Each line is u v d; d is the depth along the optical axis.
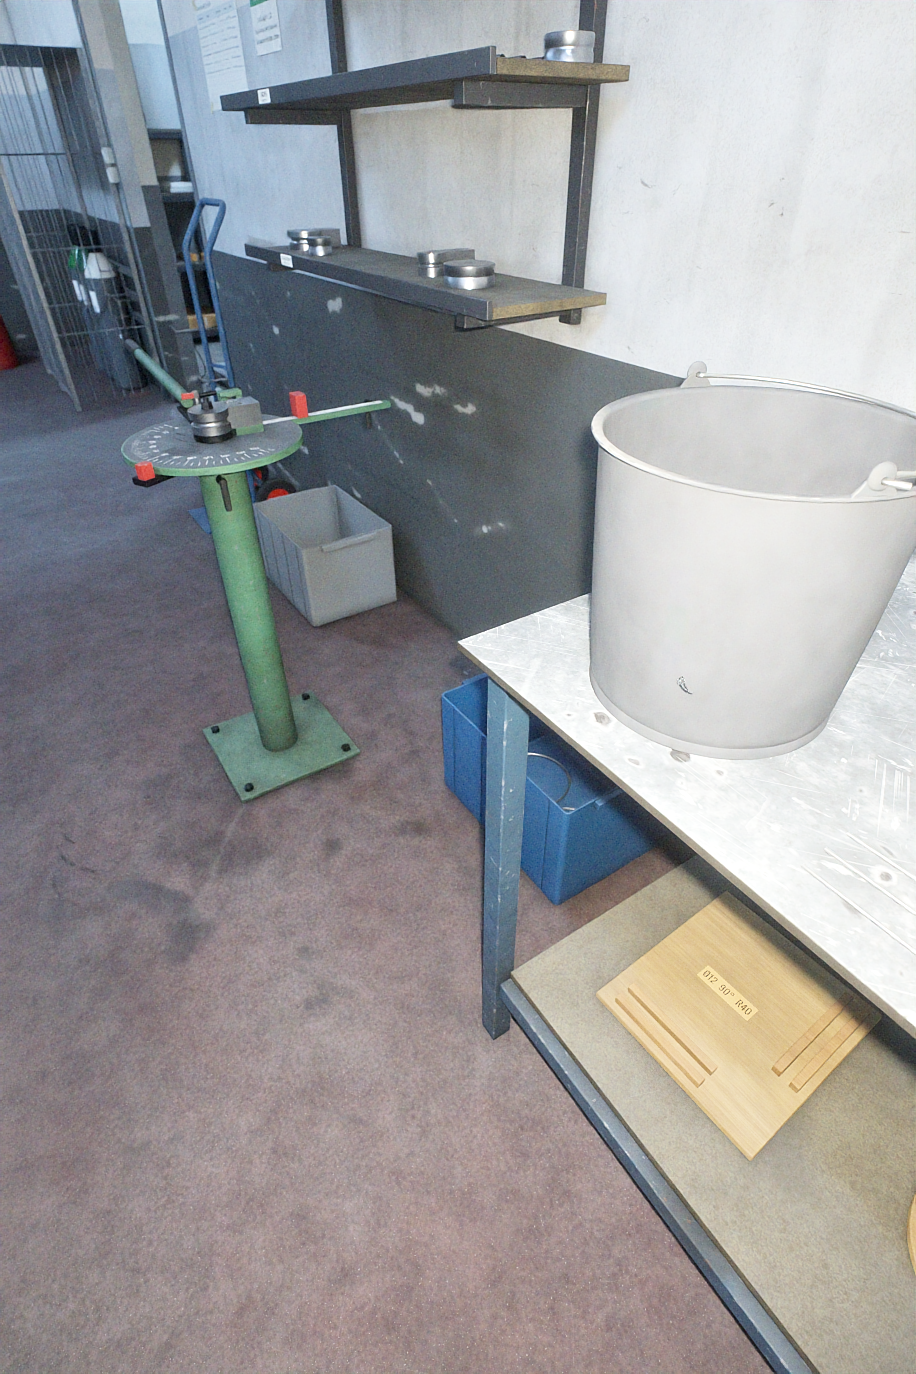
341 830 1.757
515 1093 1.263
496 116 1.488
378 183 1.931
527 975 1.219
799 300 1.092
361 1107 1.246
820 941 0.513
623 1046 1.121
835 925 0.524
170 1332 1.010
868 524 0.509
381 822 1.777
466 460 2.029
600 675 0.719
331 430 2.762
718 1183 0.972
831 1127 1.026
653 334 1.341
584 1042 1.127
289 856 1.693
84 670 2.312
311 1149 1.194
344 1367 0.979
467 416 1.951
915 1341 0.841
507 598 2.095
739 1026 1.133
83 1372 0.978
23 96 5.325
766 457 0.740
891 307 0.990
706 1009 1.156
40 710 2.147
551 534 1.813
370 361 2.309
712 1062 1.075
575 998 1.185
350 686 2.231
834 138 0.978
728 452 0.748
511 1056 1.315
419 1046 1.331
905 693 0.746
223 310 3.349
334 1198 1.138
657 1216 1.115
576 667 0.788
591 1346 0.995
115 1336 1.007
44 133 5.432
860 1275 0.891
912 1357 0.830
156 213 4.231
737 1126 1.017
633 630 0.634
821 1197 0.958
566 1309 1.027
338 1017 1.376
